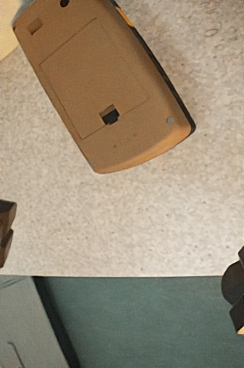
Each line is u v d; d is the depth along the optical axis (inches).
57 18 7.81
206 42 7.15
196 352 49.55
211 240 8.10
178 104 7.22
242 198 7.48
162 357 53.44
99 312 58.95
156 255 9.04
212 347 47.81
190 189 8.12
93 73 7.58
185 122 7.04
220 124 7.41
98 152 7.95
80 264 10.66
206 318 47.40
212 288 45.94
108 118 7.63
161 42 7.71
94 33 7.34
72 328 64.14
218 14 6.85
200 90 7.48
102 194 9.59
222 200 7.75
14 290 57.19
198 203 8.09
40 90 10.06
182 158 8.07
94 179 9.63
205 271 8.35
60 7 7.69
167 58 7.72
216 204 7.85
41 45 8.24
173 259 8.78
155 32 7.72
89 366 64.32
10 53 10.47
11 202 2.44
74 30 7.61
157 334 52.93
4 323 53.80
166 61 7.75
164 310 51.15
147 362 55.51
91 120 7.87
